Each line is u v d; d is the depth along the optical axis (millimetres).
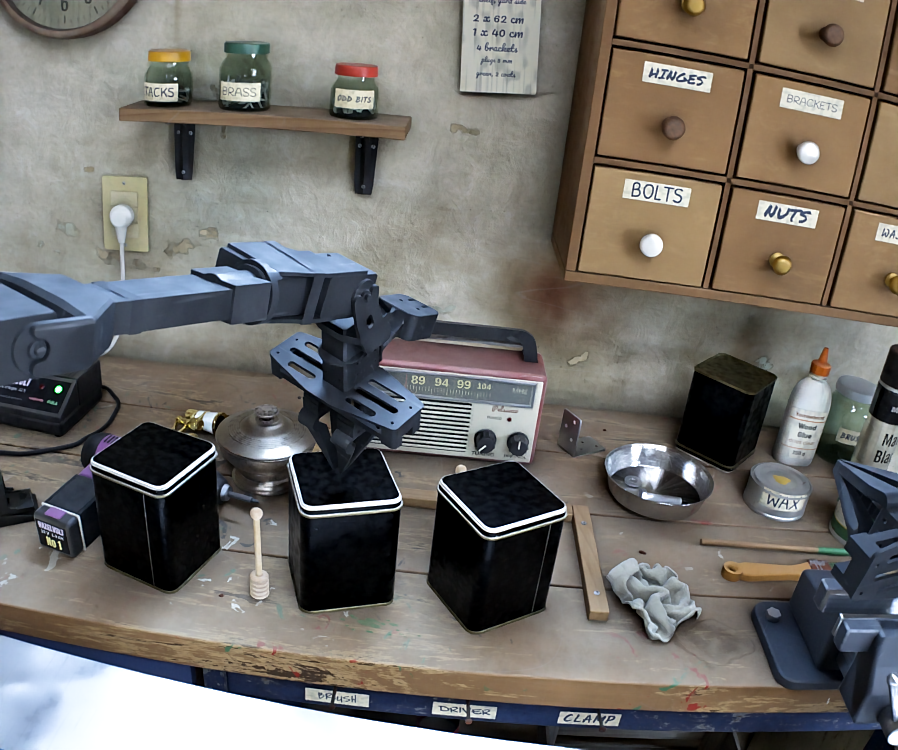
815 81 897
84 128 1114
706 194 963
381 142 1123
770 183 966
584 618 845
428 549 925
